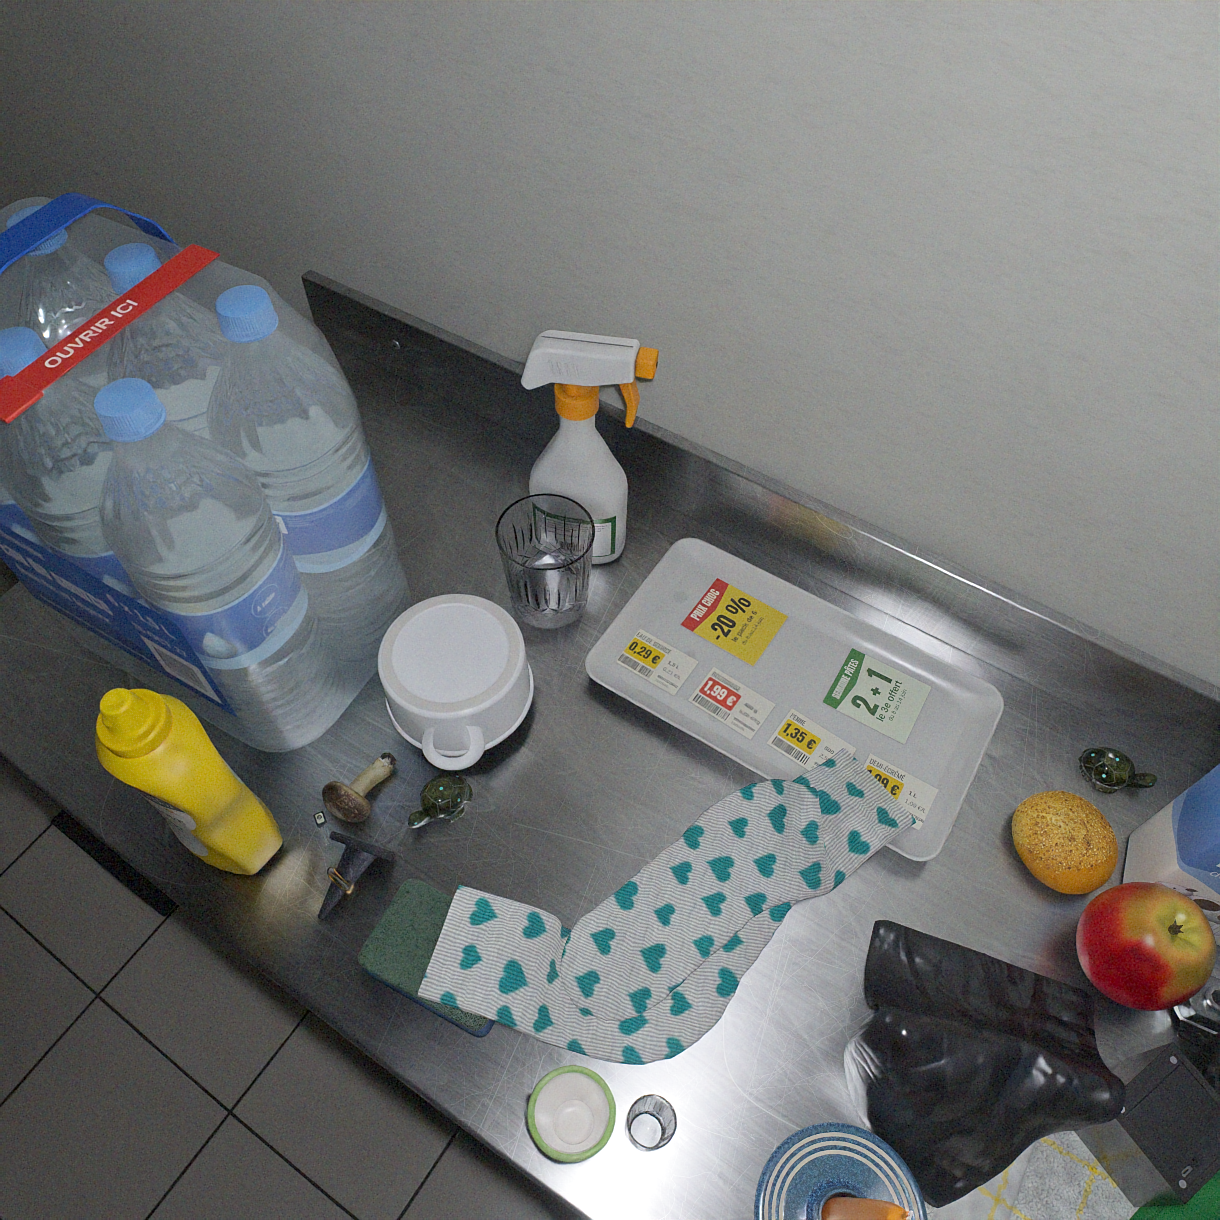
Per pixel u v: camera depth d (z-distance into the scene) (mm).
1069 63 435
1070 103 447
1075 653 688
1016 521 653
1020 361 564
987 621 717
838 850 651
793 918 630
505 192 703
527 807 674
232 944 614
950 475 658
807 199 568
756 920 625
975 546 692
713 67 540
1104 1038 584
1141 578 626
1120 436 561
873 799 669
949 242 536
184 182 936
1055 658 703
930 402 623
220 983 1439
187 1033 1394
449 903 601
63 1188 1265
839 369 647
